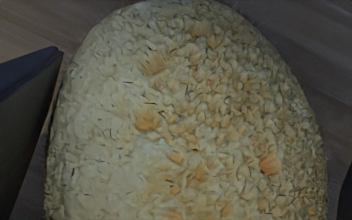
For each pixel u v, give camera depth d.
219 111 0.112
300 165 0.117
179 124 0.109
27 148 0.115
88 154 0.109
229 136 0.111
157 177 0.105
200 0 0.133
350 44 0.148
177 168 0.106
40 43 0.152
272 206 0.109
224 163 0.108
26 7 0.149
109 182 0.106
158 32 0.120
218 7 0.130
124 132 0.109
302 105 0.125
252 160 0.110
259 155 0.111
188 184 0.106
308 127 0.124
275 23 0.147
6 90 0.094
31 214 0.170
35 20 0.150
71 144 0.112
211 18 0.125
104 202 0.105
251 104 0.114
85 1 0.147
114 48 0.119
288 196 0.112
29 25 0.150
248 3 0.145
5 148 0.099
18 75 0.101
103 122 0.111
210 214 0.105
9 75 0.099
